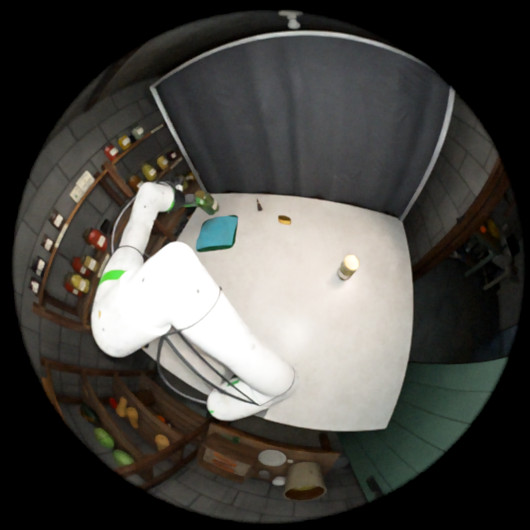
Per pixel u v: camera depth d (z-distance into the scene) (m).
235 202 1.054
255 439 0.656
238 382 0.378
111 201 0.701
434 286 1.186
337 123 0.477
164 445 0.376
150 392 0.899
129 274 0.196
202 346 0.225
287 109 0.487
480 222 0.309
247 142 0.715
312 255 0.784
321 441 0.716
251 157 0.810
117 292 0.158
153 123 0.725
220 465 0.435
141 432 0.445
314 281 0.724
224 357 0.244
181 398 1.125
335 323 0.625
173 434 0.483
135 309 0.166
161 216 1.182
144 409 0.562
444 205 0.606
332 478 0.356
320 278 0.726
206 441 0.544
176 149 1.114
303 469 0.397
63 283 0.359
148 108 0.578
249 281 0.776
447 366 0.329
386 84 0.187
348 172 0.709
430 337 0.974
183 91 0.390
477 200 0.251
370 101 0.309
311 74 0.288
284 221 0.868
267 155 0.765
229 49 0.181
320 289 0.703
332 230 0.831
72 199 0.340
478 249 0.969
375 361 0.511
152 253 0.994
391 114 0.309
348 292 0.673
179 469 0.280
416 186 0.556
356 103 0.350
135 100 0.412
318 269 0.747
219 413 0.315
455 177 0.407
